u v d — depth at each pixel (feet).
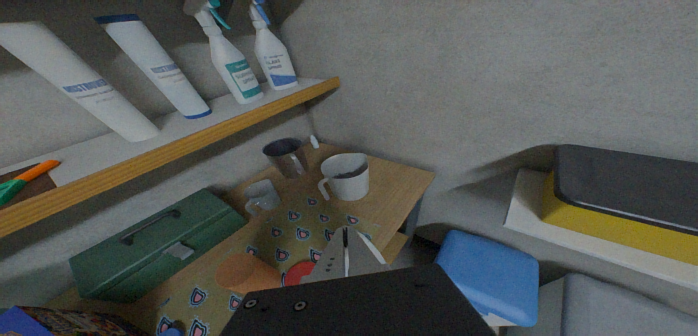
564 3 1.214
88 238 1.831
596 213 1.281
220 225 2.011
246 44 2.185
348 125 2.985
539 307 2.772
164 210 2.018
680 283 1.234
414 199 2.341
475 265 2.658
